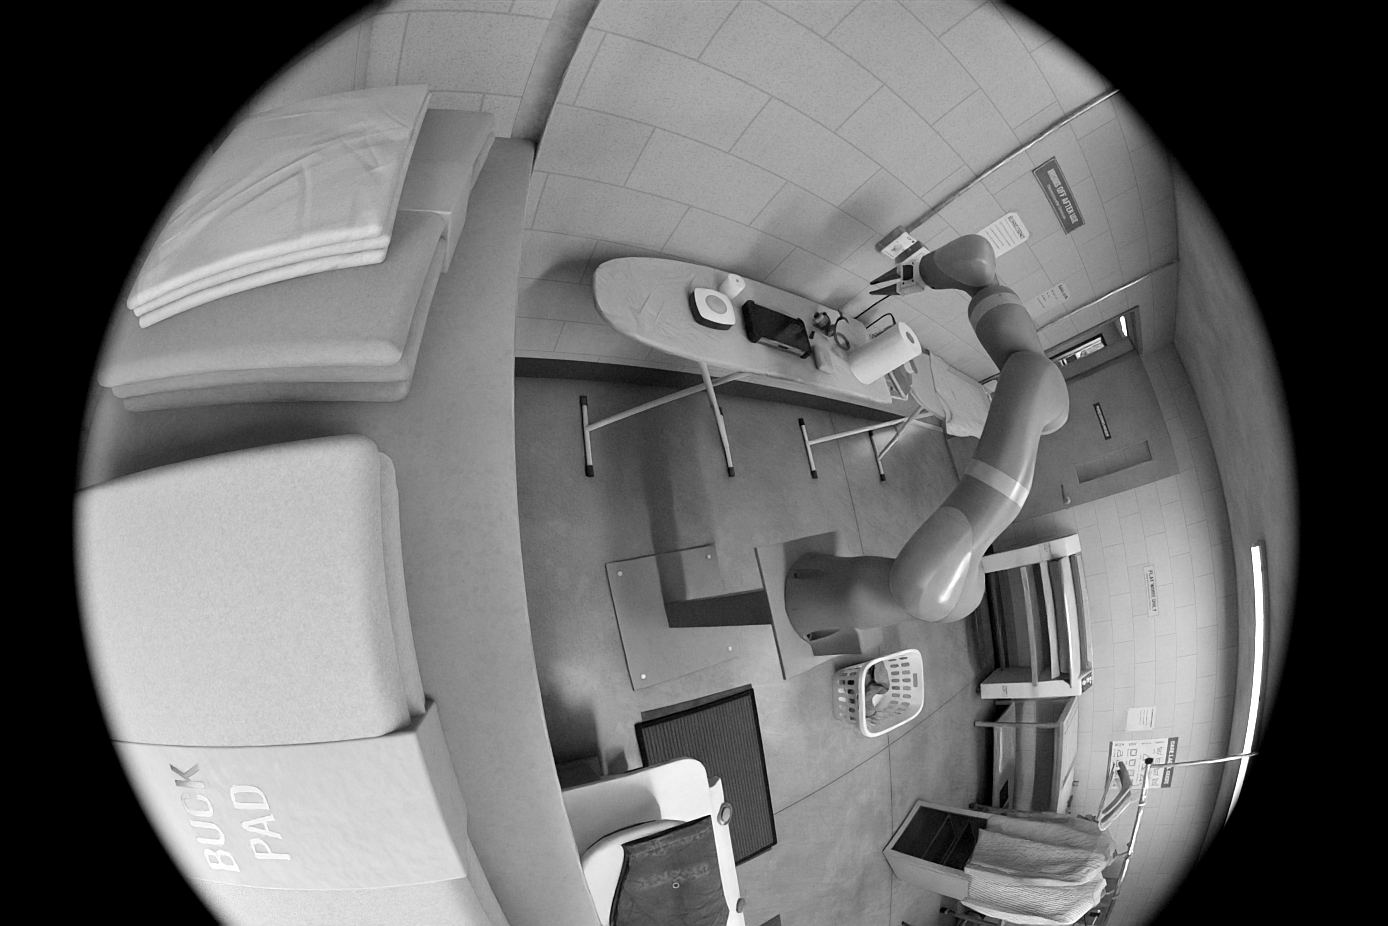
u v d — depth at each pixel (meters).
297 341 0.136
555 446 1.673
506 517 0.233
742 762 1.721
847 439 2.614
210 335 0.105
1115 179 0.525
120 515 0.061
